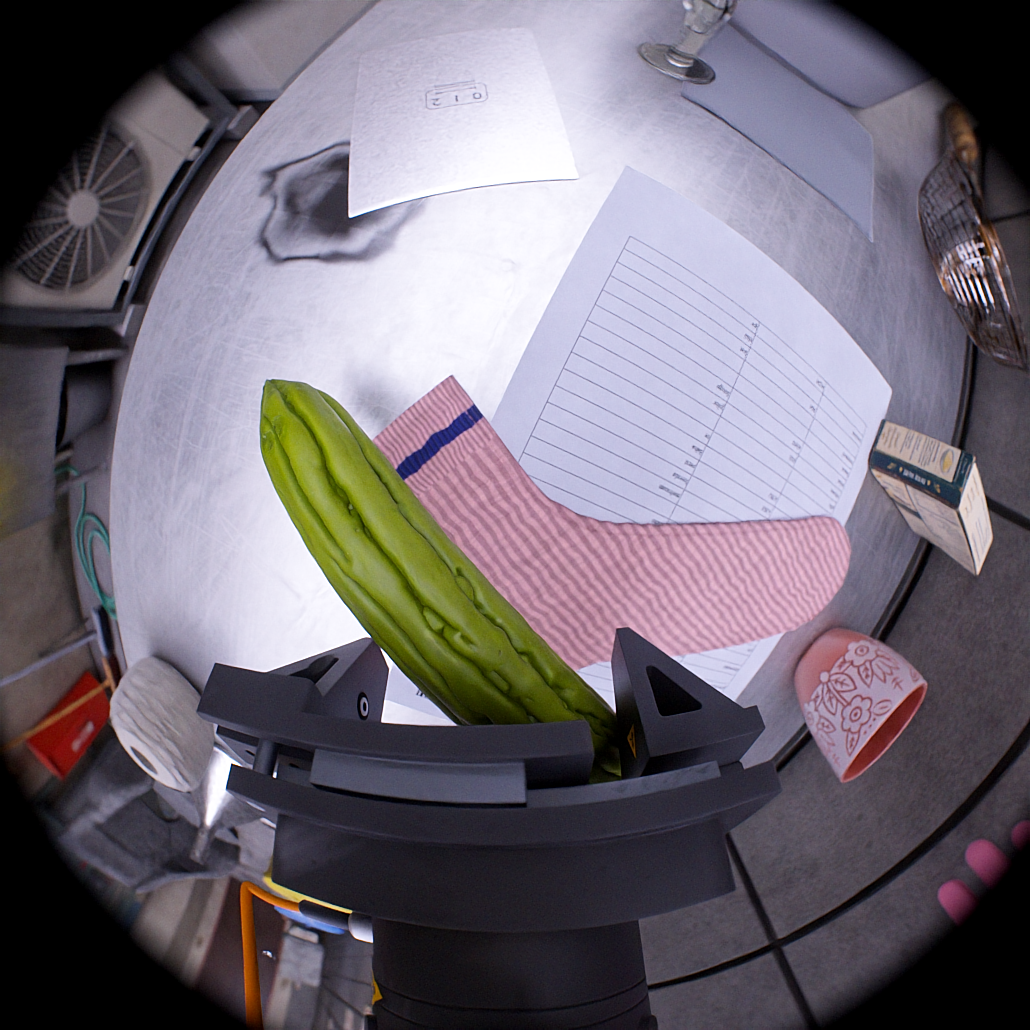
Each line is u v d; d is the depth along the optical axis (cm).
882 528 21.7
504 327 15.9
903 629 23.4
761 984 9.5
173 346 13.4
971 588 16.8
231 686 6.9
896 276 15.9
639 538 18.9
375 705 11.0
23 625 45.0
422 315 15.4
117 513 15.3
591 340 16.4
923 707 17.3
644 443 18.0
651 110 12.3
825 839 18.2
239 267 13.0
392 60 9.1
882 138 10.9
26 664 43.9
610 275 15.6
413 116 11.4
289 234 13.0
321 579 18.4
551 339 16.3
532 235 14.7
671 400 17.6
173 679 17.3
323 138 11.0
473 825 5.1
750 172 13.8
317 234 13.3
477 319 15.7
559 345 16.4
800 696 22.4
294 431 9.7
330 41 35.4
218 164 53.8
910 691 13.8
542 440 17.5
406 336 15.6
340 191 12.6
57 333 39.9
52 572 66.6
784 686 24.8
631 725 10.2
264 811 5.1
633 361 16.9
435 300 15.2
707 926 20.2
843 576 21.7
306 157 11.3
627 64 10.6
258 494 16.7
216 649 19.0
